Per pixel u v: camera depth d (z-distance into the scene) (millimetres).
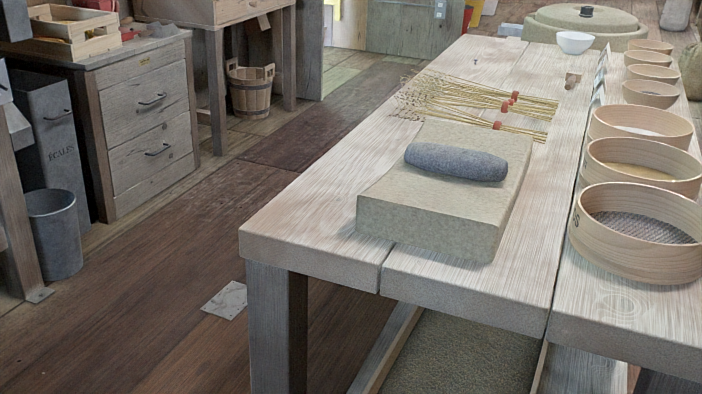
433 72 1803
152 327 1915
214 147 3064
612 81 1789
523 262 916
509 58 1980
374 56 4918
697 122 3802
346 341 1889
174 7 2817
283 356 1069
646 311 821
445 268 894
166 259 2250
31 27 2167
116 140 2379
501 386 1416
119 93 2341
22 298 2000
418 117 1416
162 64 2543
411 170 1081
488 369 1458
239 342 1867
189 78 2734
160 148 2642
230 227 2469
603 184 1016
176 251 2300
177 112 2701
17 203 1888
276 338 1057
